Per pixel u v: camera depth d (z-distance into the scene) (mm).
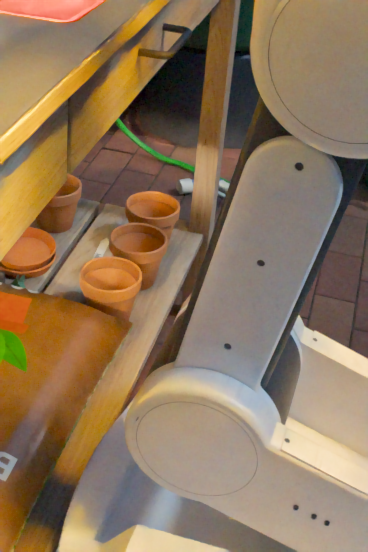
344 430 969
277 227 702
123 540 882
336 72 584
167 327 1785
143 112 2577
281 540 854
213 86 1517
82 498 978
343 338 1806
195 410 790
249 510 843
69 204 1603
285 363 869
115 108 890
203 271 762
